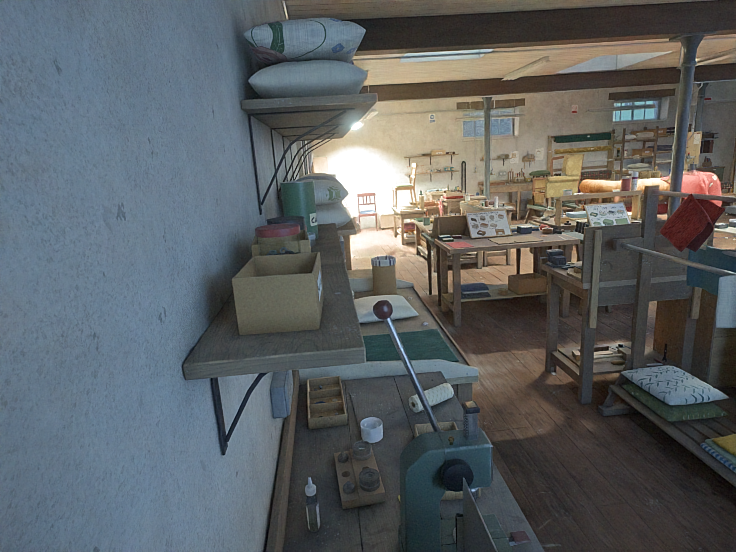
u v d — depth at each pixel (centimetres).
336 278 92.4
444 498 121.6
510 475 258.8
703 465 257.9
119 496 39.1
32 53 32.2
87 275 36.8
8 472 26.6
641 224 284.9
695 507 229.4
